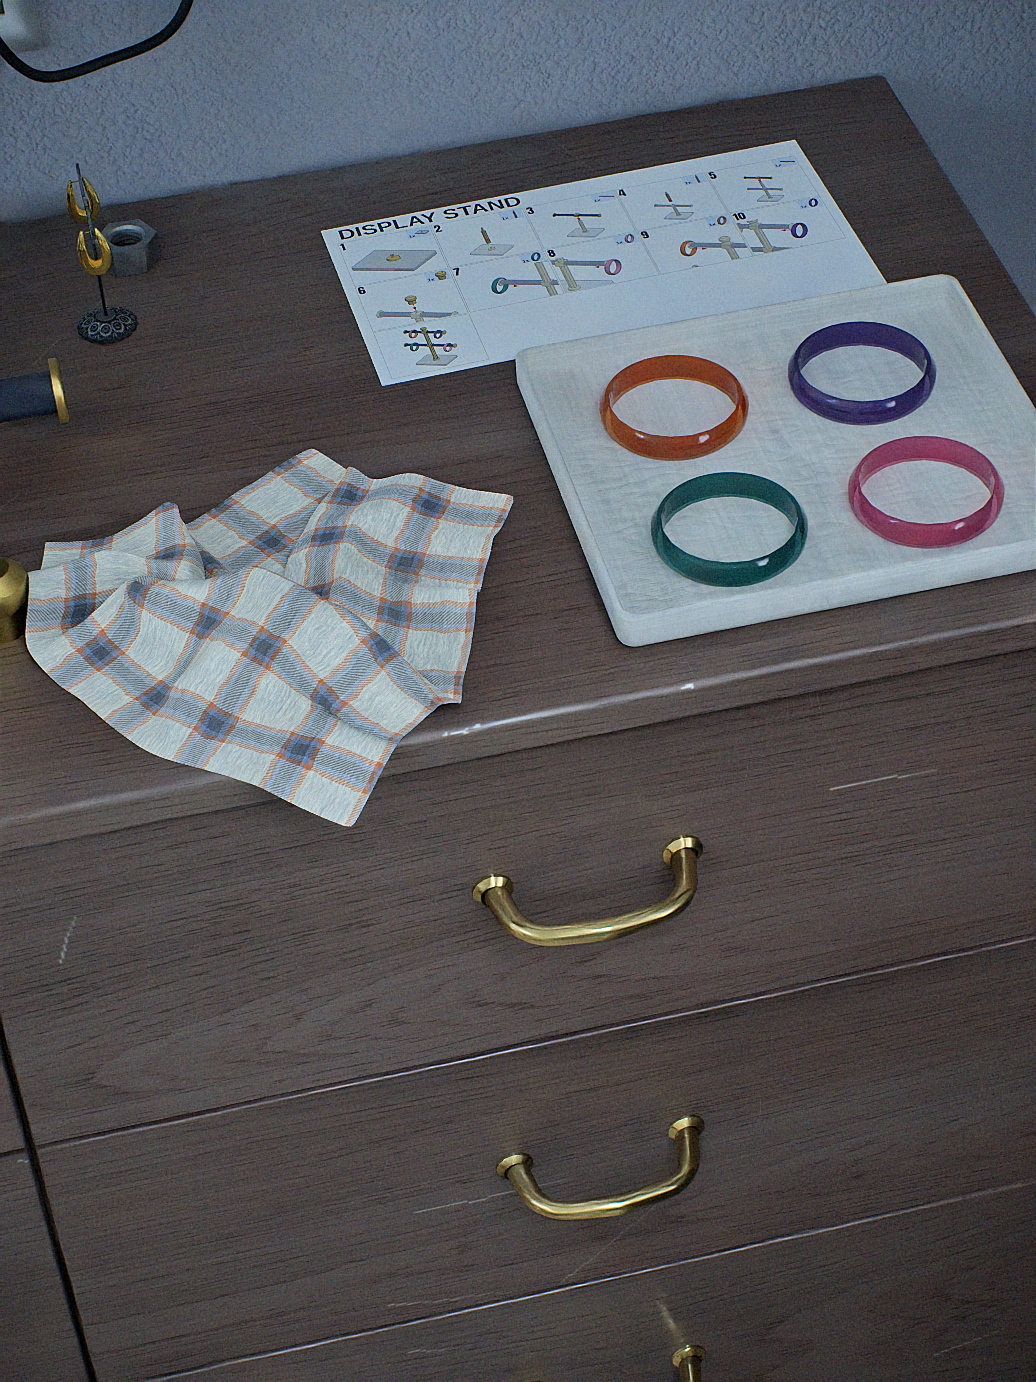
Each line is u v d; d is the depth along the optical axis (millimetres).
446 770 1362
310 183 1667
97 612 1382
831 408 1485
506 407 1505
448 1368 1687
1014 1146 1670
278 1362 1645
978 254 1585
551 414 1493
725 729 1387
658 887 1451
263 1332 1623
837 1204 1668
